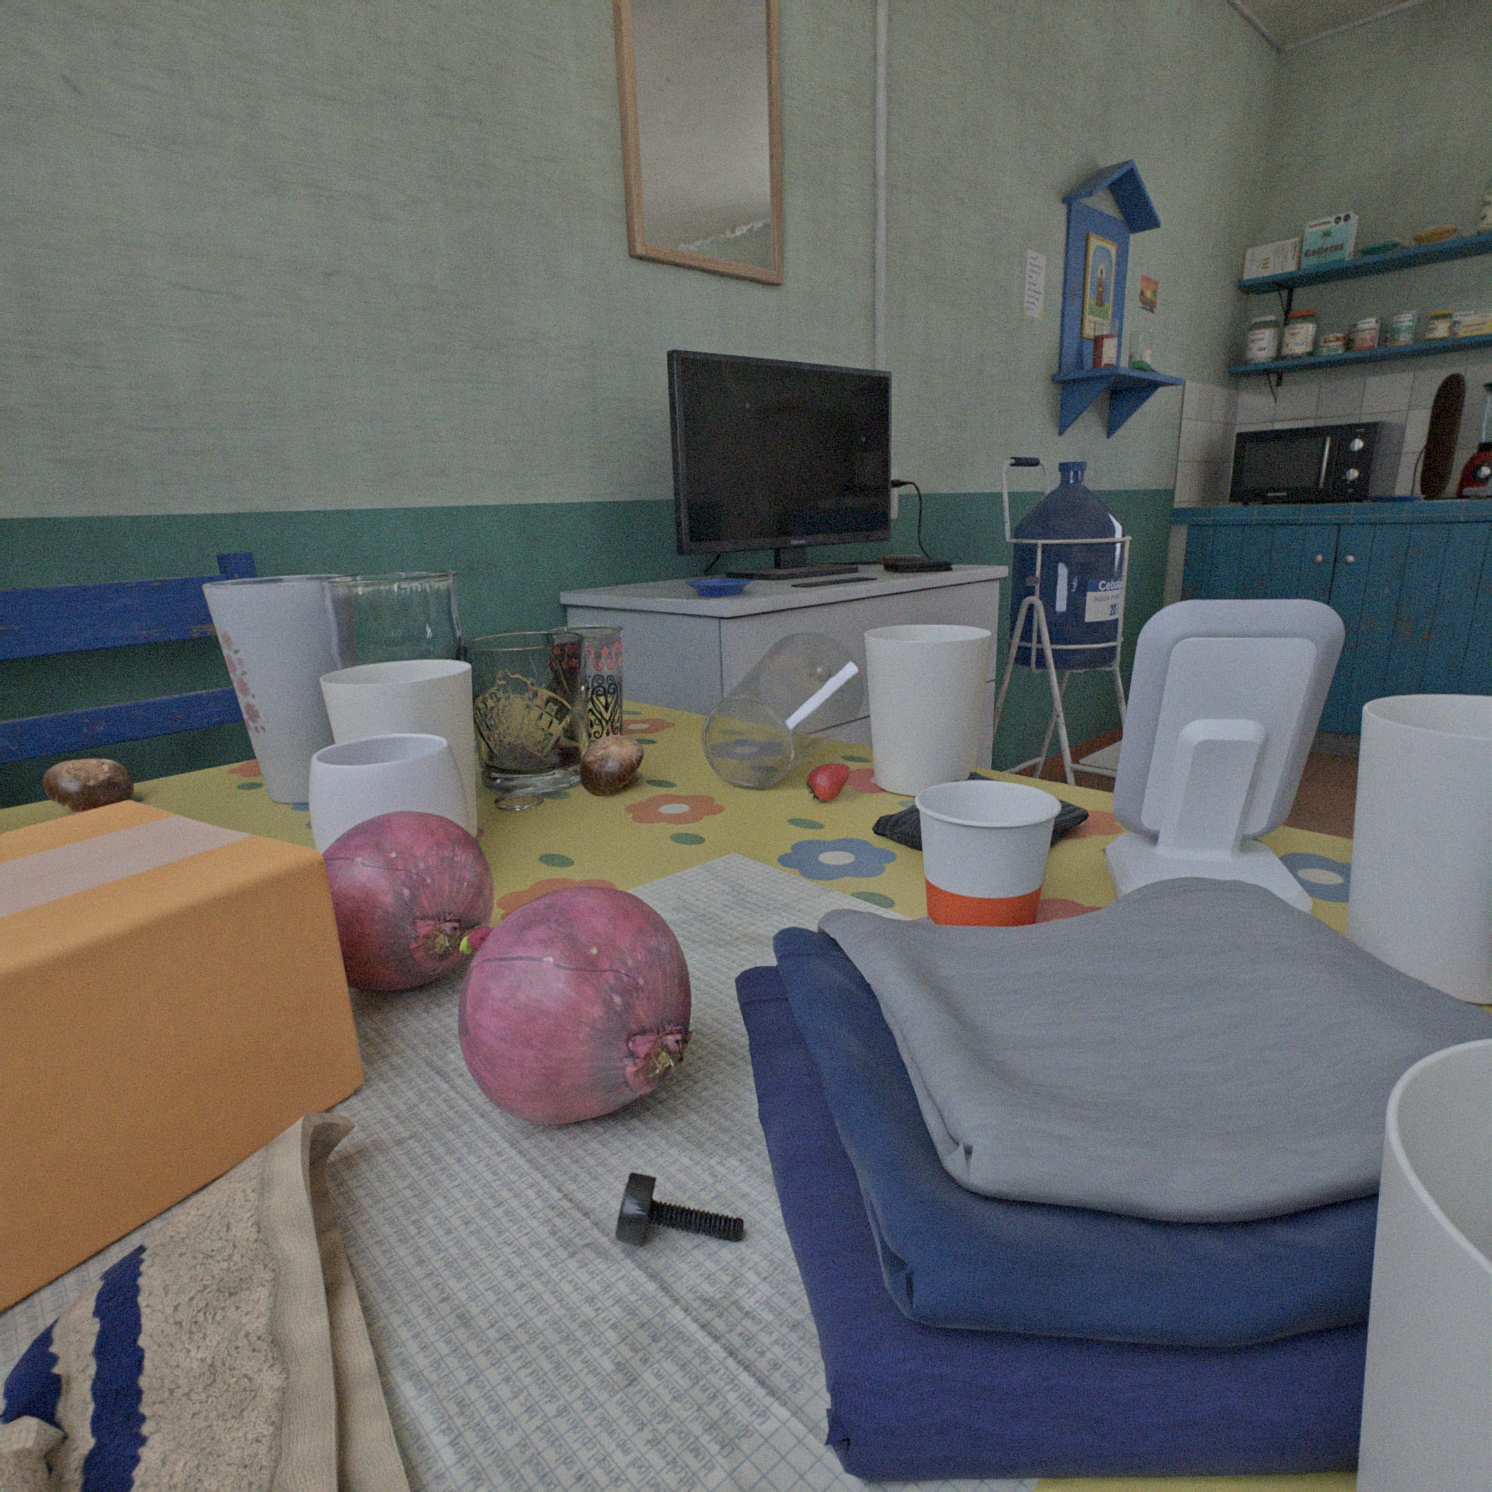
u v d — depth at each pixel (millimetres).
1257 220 3565
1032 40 2313
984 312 2378
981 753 1939
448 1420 192
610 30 1493
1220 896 353
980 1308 174
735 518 1654
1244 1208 201
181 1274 204
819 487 1775
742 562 1923
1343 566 3127
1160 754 423
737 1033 332
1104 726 3387
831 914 362
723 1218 236
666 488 1746
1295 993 270
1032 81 2345
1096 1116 218
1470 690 2960
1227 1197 200
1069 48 2436
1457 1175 141
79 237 1070
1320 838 496
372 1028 343
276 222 1206
